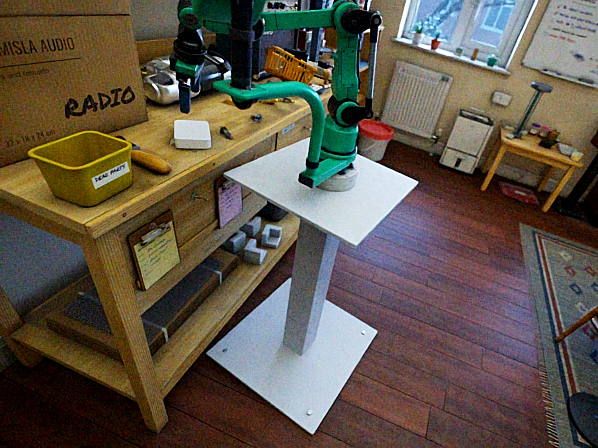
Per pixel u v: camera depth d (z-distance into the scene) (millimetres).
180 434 1075
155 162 664
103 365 1006
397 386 1361
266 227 1553
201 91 1009
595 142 2754
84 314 1055
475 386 1437
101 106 721
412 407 1306
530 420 1369
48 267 1145
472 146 3019
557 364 1620
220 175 885
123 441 1029
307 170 750
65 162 573
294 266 1121
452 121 3235
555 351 1682
